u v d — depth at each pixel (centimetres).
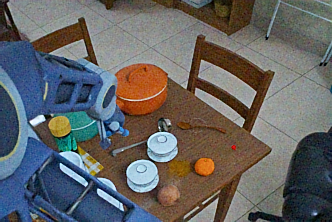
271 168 196.6
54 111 37.6
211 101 236.1
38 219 97.9
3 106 23.5
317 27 239.7
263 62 253.9
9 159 24.8
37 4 356.5
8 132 24.1
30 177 38.7
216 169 108.2
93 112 56.4
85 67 45.6
